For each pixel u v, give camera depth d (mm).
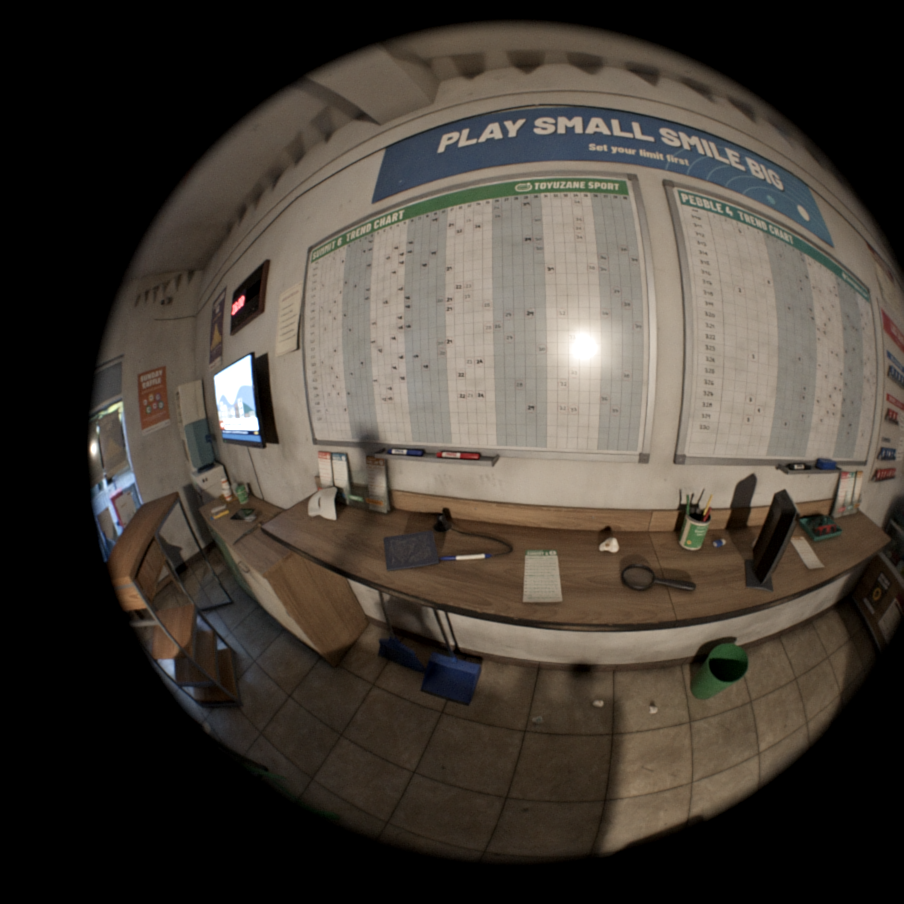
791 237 320
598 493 732
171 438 971
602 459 682
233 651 583
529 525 786
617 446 667
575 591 525
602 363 616
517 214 534
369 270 651
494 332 646
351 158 508
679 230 454
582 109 342
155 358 612
